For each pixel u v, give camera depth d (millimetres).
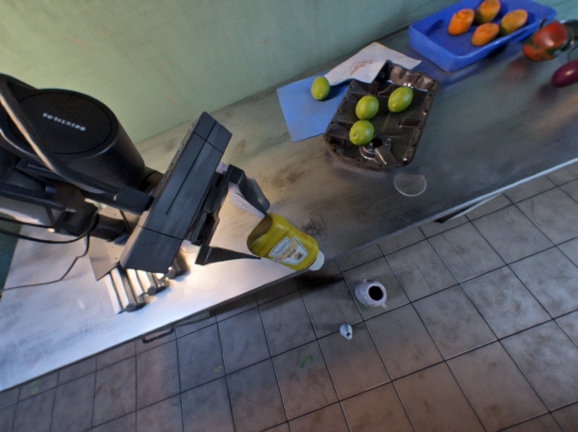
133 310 464
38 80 503
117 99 596
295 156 561
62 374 1236
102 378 1184
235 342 1129
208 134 138
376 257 1169
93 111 128
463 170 457
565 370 853
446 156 478
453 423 851
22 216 330
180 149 135
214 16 513
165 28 501
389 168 445
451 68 566
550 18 526
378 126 541
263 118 646
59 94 123
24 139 110
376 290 1055
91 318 481
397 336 1004
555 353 878
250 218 509
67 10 427
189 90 643
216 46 568
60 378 1229
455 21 598
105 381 1174
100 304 492
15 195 151
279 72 692
